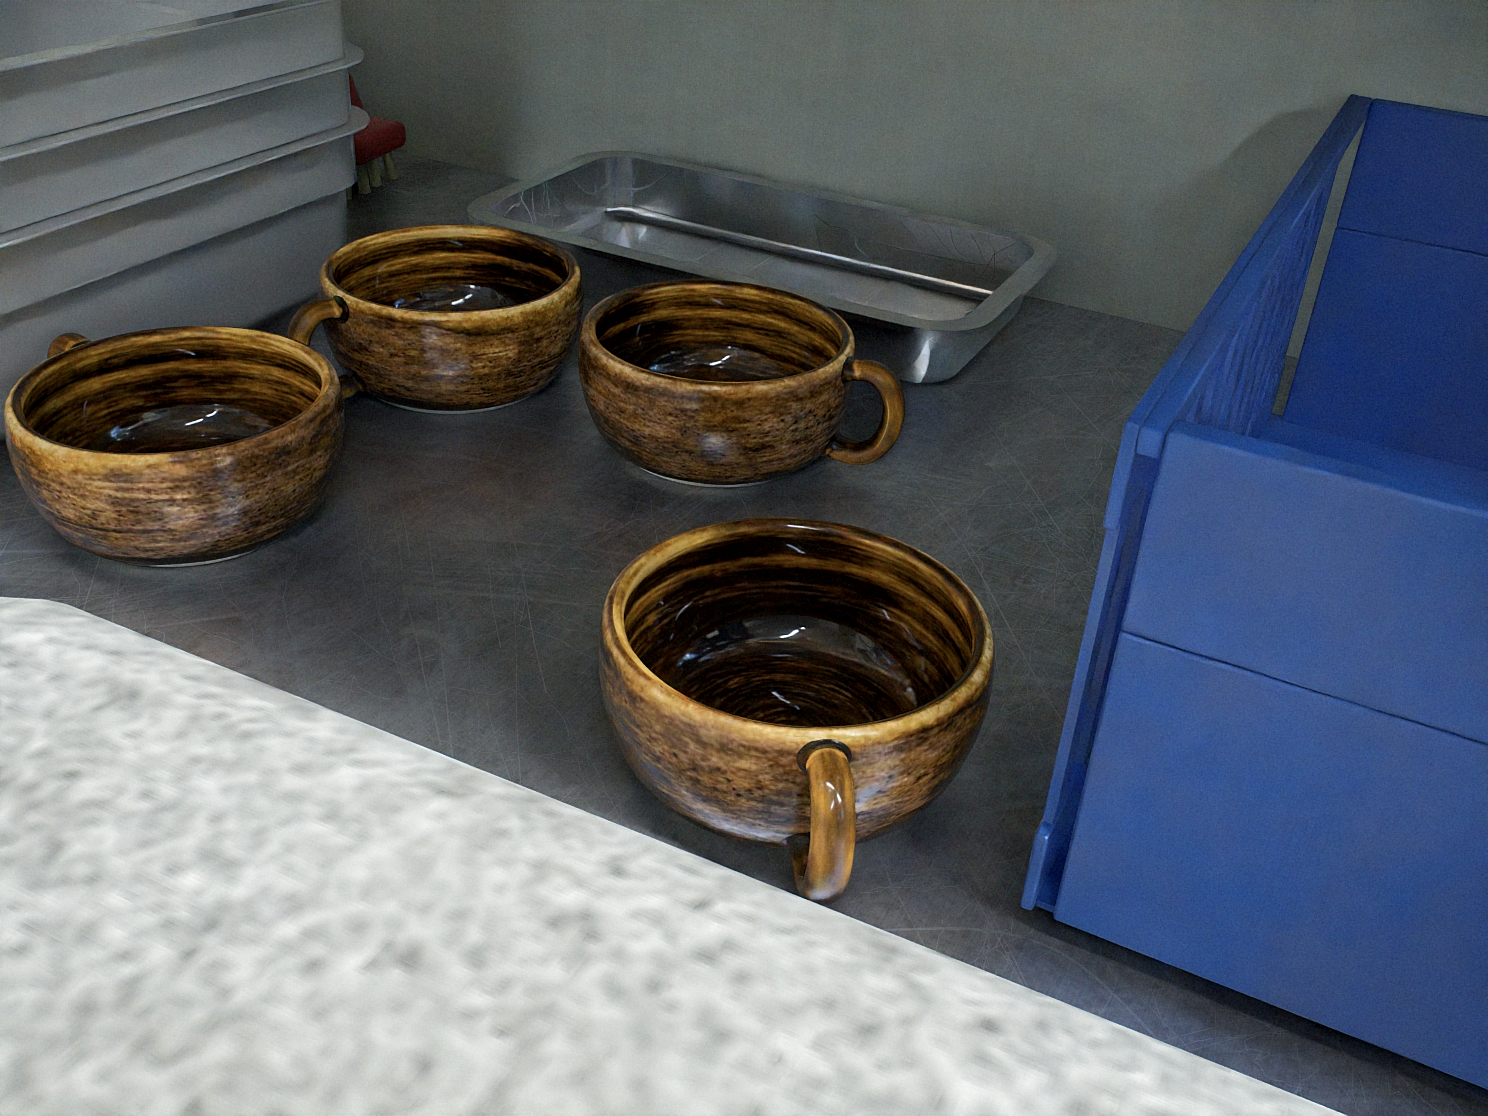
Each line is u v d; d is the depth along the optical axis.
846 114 0.920
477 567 0.585
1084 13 0.825
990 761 0.498
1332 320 0.690
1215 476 0.340
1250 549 0.344
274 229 0.745
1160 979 0.418
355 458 0.658
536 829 0.085
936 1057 0.072
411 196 0.976
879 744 0.417
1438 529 0.321
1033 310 0.863
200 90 0.668
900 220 0.879
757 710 0.500
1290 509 0.335
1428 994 0.376
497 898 0.079
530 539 0.606
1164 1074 0.073
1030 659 0.552
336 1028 0.071
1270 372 0.656
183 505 0.539
